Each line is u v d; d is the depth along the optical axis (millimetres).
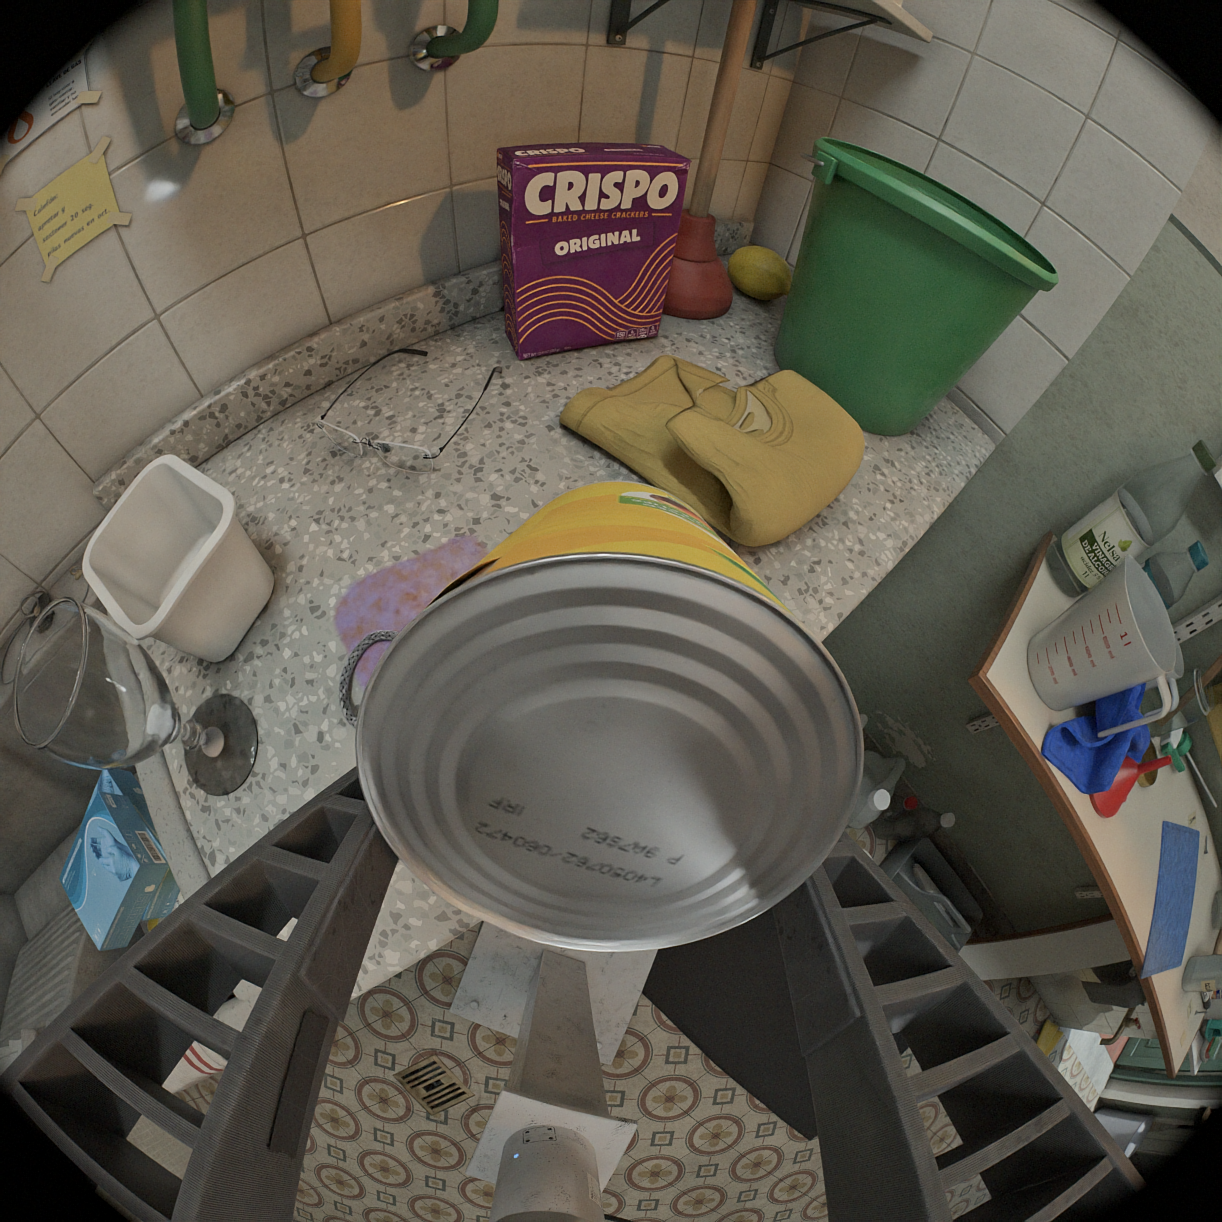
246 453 373
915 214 231
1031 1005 852
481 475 380
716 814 65
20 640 252
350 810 72
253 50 98
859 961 54
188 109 88
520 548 64
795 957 66
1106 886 297
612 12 212
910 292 296
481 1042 816
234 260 253
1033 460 481
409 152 276
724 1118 755
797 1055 839
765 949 970
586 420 379
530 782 64
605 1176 256
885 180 226
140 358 247
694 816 65
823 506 341
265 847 58
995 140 244
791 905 73
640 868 70
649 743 61
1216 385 189
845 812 66
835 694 59
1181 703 334
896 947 62
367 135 237
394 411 405
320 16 104
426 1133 664
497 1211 157
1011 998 875
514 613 55
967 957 902
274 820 252
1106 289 262
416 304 410
